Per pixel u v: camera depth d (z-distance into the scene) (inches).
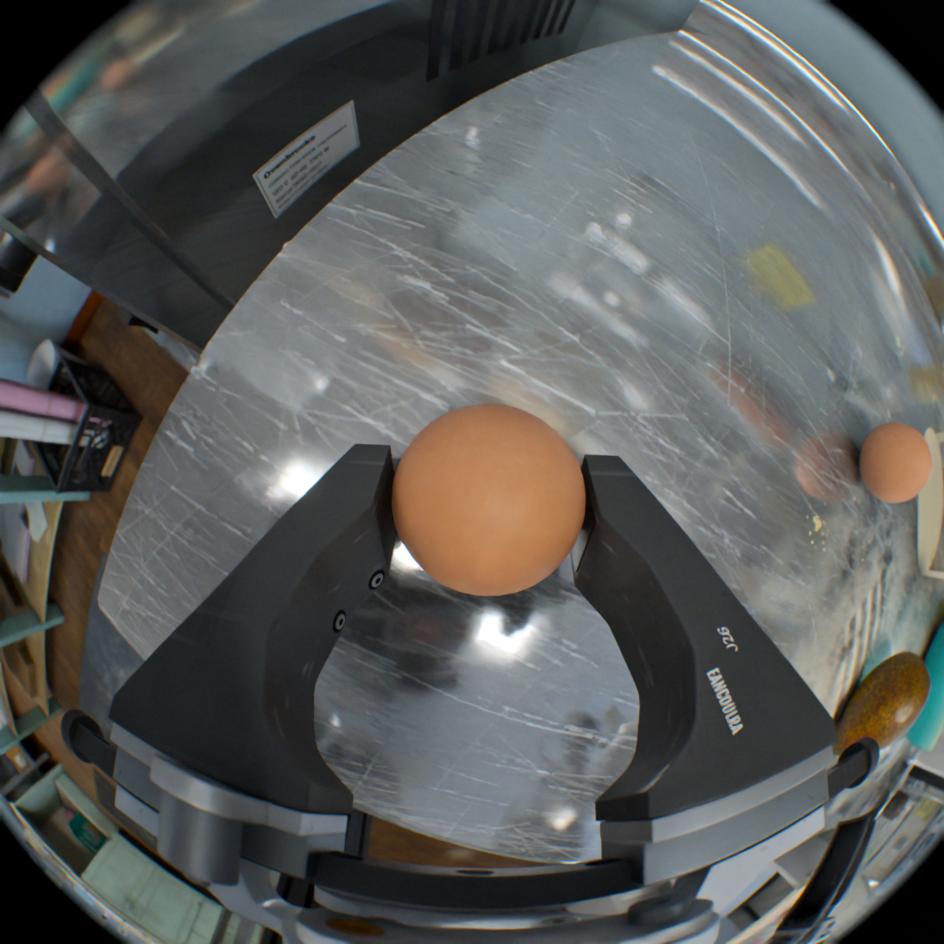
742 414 5.31
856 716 4.94
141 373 35.55
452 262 4.80
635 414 5.06
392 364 4.69
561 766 4.86
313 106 5.33
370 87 6.04
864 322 6.15
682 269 5.25
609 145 5.20
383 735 4.57
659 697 2.40
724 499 5.23
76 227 2.48
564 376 4.95
